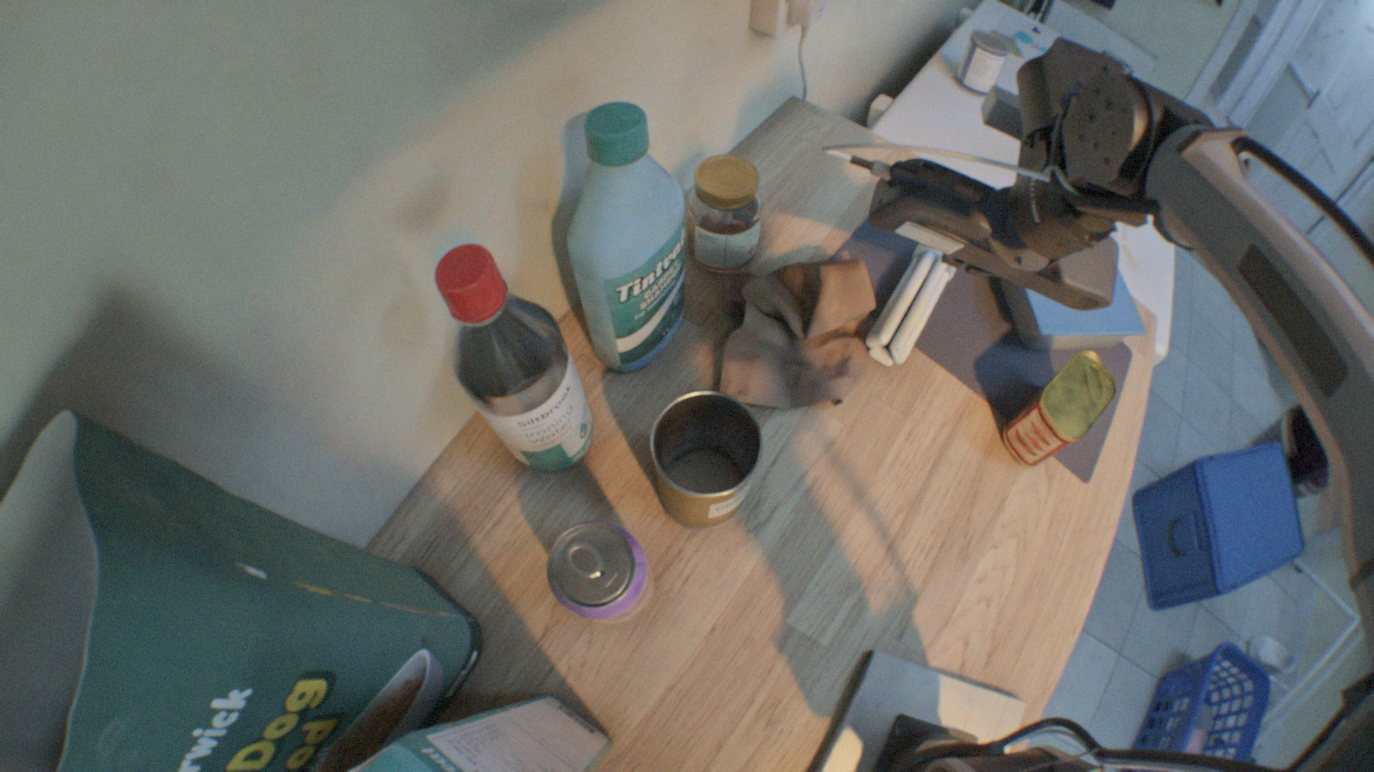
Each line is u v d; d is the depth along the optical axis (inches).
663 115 19.25
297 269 9.98
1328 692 29.69
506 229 15.82
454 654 13.69
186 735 4.74
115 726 3.37
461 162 12.67
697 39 17.81
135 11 3.67
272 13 6.06
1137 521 52.75
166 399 7.98
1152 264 27.29
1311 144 49.69
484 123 12.51
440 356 16.34
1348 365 2.94
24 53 2.08
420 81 10.03
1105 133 7.39
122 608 3.59
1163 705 40.46
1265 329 4.42
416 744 6.61
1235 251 4.91
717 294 22.06
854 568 17.62
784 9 18.71
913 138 30.35
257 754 6.66
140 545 4.12
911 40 42.72
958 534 18.07
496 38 11.00
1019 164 12.93
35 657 4.03
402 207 11.84
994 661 16.06
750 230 20.48
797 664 16.27
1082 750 42.05
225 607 5.47
